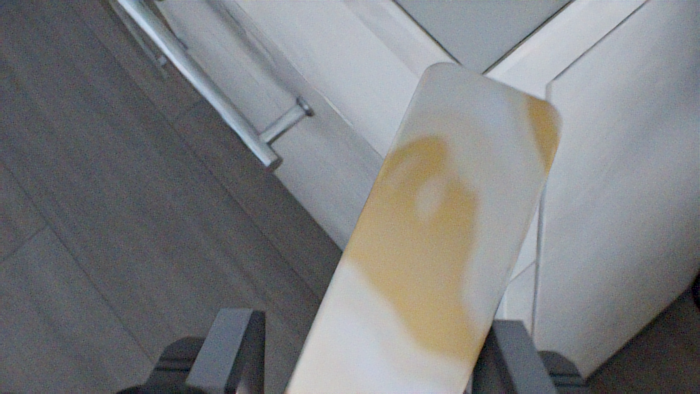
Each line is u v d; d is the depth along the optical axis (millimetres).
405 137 159
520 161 160
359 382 151
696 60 341
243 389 135
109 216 1182
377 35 266
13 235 1193
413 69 259
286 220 1149
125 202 1185
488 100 164
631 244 540
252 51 547
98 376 1122
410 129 159
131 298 1146
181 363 147
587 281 533
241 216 1159
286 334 1107
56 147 1222
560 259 439
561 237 406
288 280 1126
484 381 151
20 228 1194
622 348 1010
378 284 152
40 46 1271
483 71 230
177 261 1152
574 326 630
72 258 1172
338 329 151
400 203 155
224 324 153
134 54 1247
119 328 1137
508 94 165
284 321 1112
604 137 335
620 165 381
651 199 480
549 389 131
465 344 151
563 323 589
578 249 450
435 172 157
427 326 151
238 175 1175
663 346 1045
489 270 153
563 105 279
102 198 1191
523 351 146
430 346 151
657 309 927
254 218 1156
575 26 240
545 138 162
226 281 1136
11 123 1242
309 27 372
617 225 470
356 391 151
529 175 159
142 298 1144
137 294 1147
